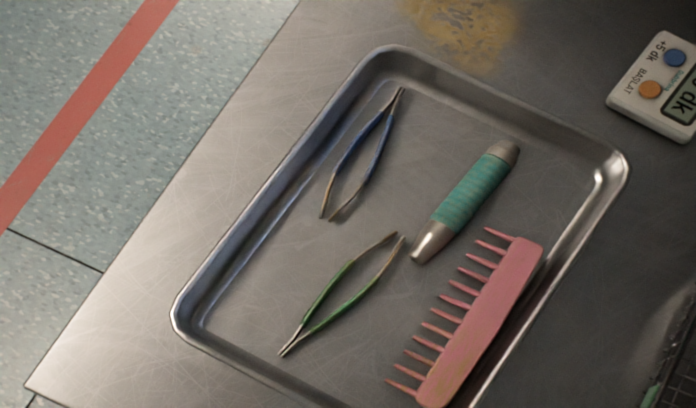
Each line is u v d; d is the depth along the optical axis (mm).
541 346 825
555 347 824
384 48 856
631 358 821
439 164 867
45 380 820
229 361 783
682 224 852
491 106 865
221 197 862
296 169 851
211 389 817
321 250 847
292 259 845
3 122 1842
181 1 1908
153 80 1863
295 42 901
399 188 862
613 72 891
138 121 1841
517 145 872
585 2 910
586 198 858
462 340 816
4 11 1905
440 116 880
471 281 839
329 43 901
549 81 889
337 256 845
